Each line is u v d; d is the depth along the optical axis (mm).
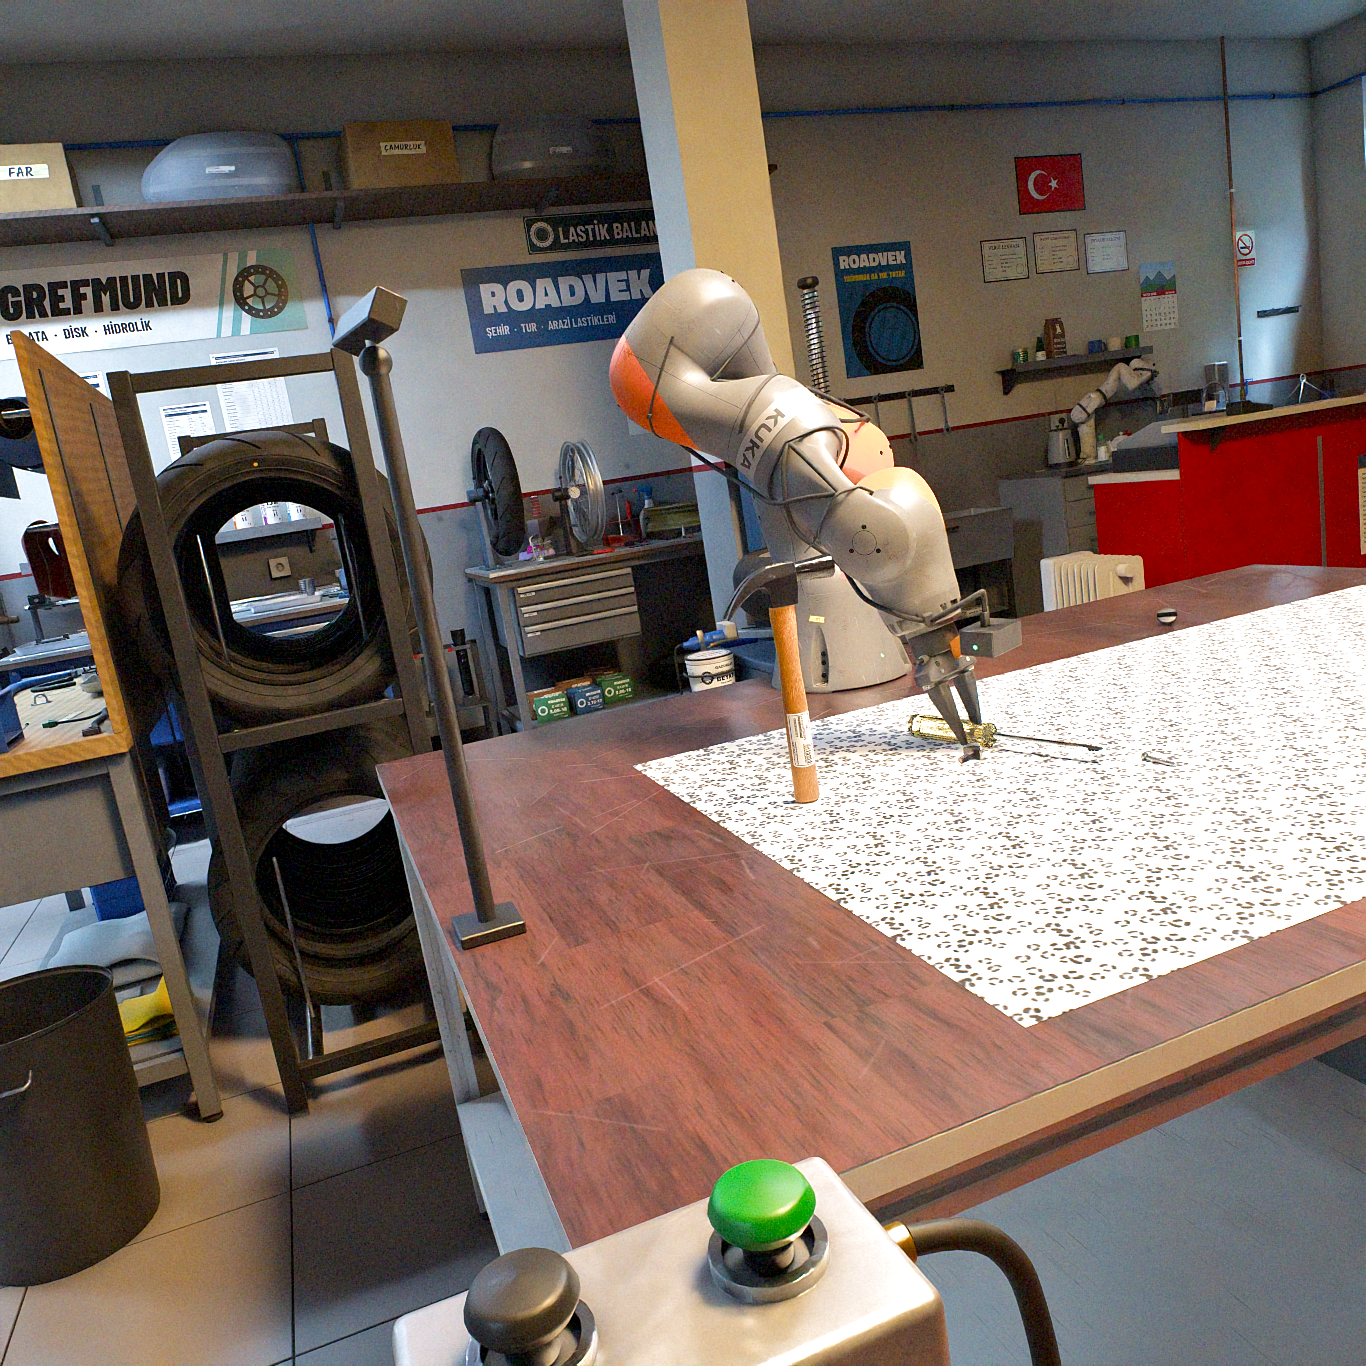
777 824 1172
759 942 895
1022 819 1075
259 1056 2593
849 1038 729
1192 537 4262
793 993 801
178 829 4805
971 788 1190
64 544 2064
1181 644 1714
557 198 5168
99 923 3086
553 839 1240
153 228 4617
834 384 5969
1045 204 6290
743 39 3412
